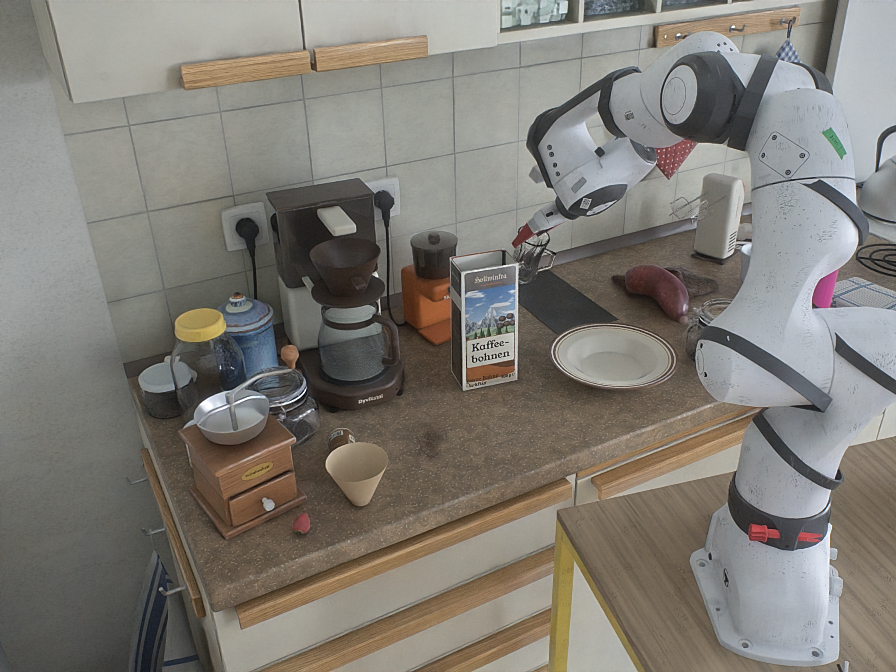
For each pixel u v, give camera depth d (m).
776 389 0.912
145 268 1.489
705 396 1.456
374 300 1.372
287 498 1.220
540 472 1.300
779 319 0.905
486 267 1.455
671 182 2.005
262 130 1.480
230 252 1.552
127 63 1.028
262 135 1.484
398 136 1.611
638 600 1.084
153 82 1.051
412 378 1.526
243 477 1.163
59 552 1.658
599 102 1.231
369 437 1.376
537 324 1.688
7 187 1.328
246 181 1.507
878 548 1.154
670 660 1.003
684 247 1.992
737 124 0.959
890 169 2.064
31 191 1.347
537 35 1.304
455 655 1.423
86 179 1.377
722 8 1.453
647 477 1.422
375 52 1.140
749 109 0.946
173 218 1.474
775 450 0.981
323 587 1.172
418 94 1.592
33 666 1.746
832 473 0.988
